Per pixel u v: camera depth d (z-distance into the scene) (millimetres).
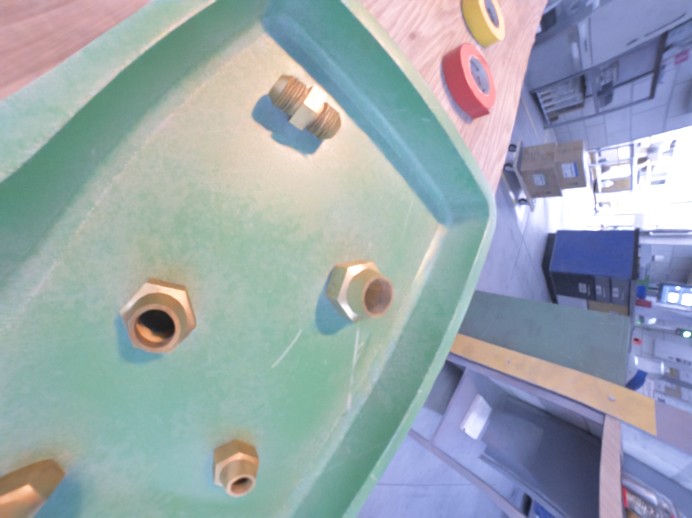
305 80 115
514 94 260
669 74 1984
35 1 65
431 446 1007
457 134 128
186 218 93
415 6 163
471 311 1316
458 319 134
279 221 112
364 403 135
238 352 104
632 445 810
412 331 144
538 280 2500
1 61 62
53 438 68
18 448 65
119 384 80
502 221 1886
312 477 123
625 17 1565
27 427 65
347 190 129
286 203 113
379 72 113
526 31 306
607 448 612
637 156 4084
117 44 52
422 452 1515
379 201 140
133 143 80
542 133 2606
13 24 63
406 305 153
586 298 2320
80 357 73
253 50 101
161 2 56
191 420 94
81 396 72
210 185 96
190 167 92
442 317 136
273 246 111
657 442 623
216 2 65
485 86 189
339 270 120
